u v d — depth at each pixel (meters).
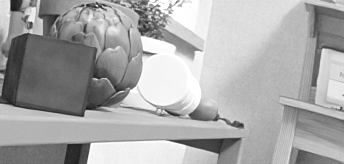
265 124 1.530
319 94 1.195
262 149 1.544
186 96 0.548
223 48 1.608
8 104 0.309
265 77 1.515
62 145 1.012
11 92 0.314
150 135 0.394
